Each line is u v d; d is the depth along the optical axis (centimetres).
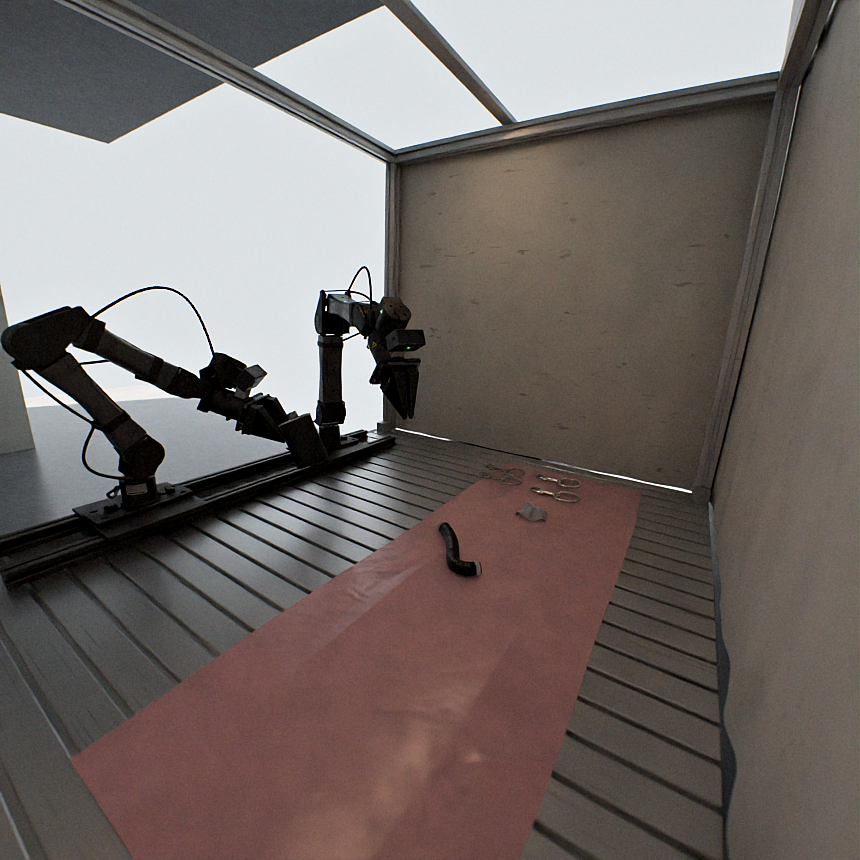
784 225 76.5
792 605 36.0
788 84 82.1
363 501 99.0
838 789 21.4
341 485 107.8
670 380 109.6
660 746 42.6
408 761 40.4
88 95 426.0
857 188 39.6
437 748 41.8
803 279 55.1
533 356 129.4
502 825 35.2
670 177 100.3
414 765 40.0
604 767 40.4
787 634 35.7
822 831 21.6
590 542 83.9
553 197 116.1
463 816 35.8
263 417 90.8
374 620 59.8
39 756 38.5
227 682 48.3
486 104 104.1
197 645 53.7
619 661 53.9
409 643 55.7
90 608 59.1
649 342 111.0
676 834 34.7
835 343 37.4
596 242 113.1
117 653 51.5
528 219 121.2
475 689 48.9
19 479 279.6
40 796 35.1
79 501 252.0
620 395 117.4
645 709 46.9
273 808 35.7
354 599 64.2
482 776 39.2
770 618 39.4
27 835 33.1
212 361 91.7
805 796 25.0
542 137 112.8
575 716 45.9
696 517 96.9
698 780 39.2
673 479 115.1
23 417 334.8
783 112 83.6
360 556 76.1
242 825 34.3
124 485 79.4
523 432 136.6
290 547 78.0
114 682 47.4
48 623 55.7
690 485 112.8
